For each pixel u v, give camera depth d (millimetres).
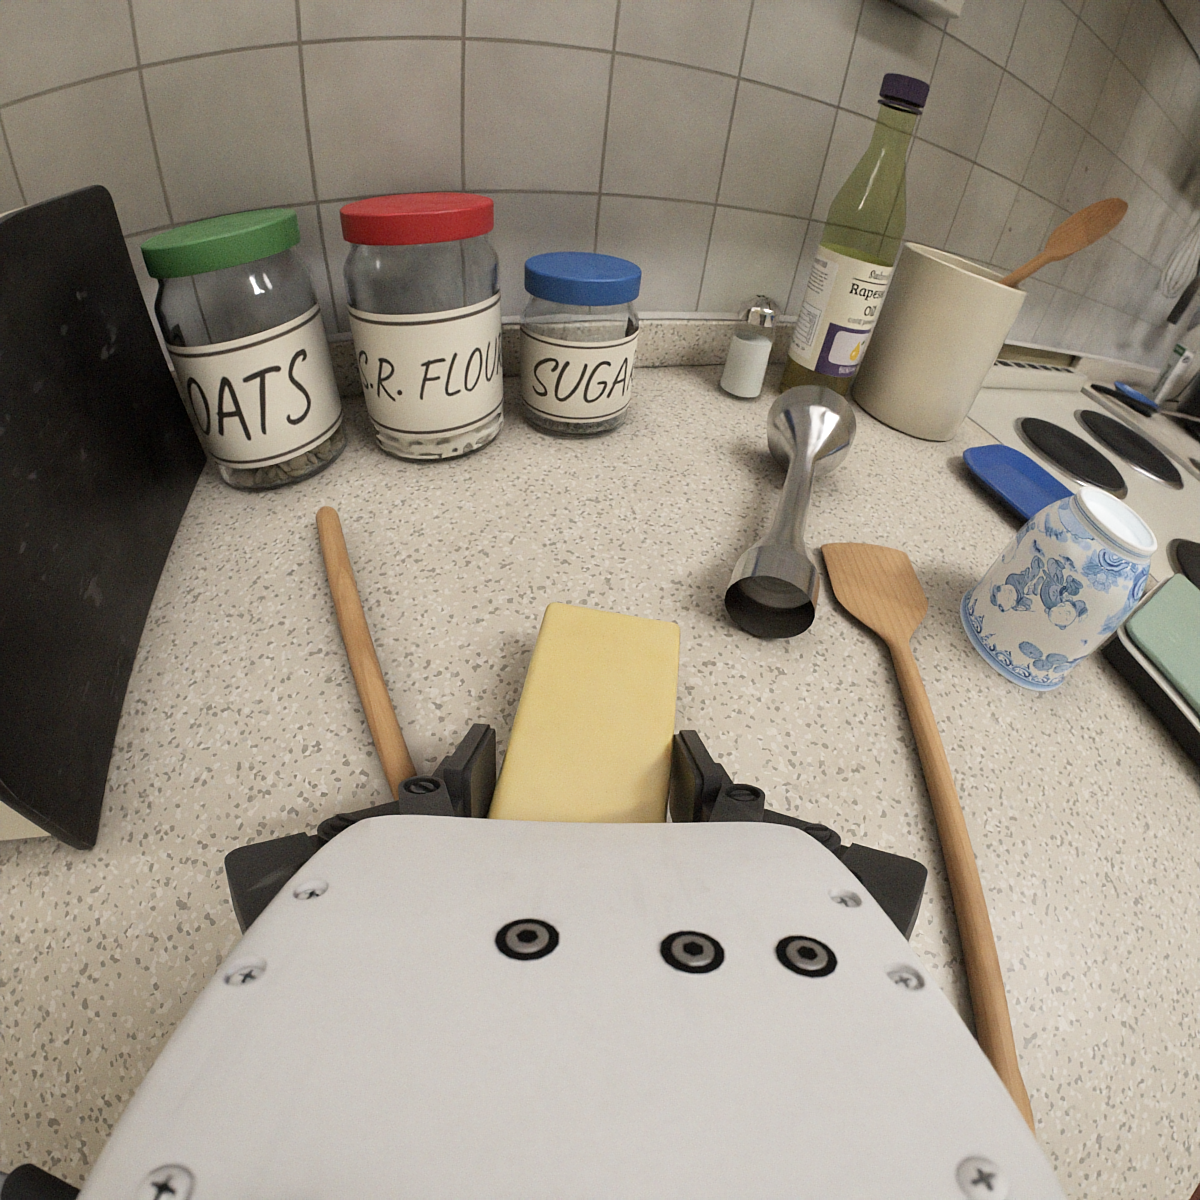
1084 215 307
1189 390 708
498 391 312
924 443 418
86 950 98
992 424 505
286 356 231
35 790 102
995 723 216
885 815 181
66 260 137
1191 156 451
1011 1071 101
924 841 173
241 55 182
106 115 165
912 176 389
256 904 69
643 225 357
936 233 444
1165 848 166
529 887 66
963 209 431
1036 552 214
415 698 195
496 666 212
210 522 247
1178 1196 60
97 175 184
